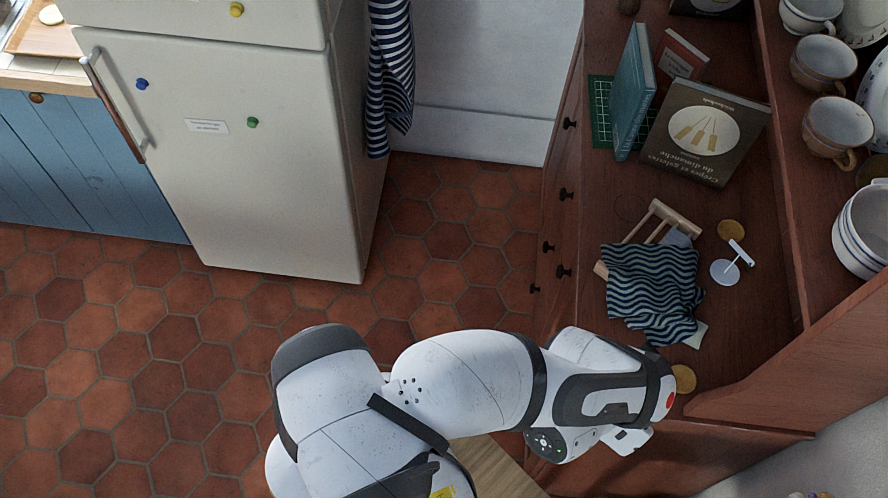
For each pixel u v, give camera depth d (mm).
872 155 1046
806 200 1008
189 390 2104
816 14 1185
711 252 1397
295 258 2139
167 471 1983
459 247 2378
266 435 2042
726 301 1343
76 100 1628
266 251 2123
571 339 916
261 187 1806
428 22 2035
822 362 952
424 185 2503
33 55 1533
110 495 1946
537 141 2429
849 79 1132
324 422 622
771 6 1215
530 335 2223
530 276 2329
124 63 1447
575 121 1730
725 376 1266
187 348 2171
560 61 2103
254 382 2122
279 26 1301
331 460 611
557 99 2249
